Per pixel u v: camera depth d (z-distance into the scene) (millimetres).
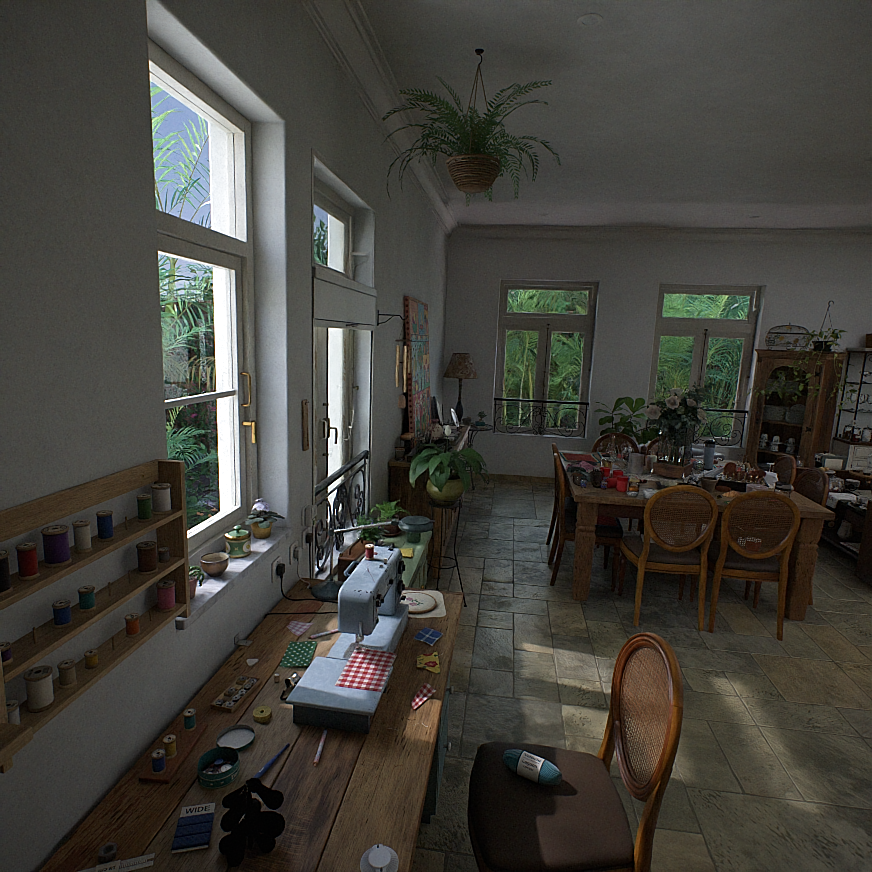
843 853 2094
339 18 2393
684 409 4348
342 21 2421
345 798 1299
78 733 1214
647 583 4404
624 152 4070
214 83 1770
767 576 3619
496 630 3604
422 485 4229
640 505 3841
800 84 2930
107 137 1194
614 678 1874
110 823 1210
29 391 1038
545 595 4128
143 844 1164
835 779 2456
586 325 7163
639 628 3700
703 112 3326
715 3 2269
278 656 1856
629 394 7113
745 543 3581
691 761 2530
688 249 6745
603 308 6979
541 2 2308
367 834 1207
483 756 1871
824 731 2765
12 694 1041
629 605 4021
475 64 2850
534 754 1876
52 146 1056
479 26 2502
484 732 2665
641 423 7155
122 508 1311
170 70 1600
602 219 6292
